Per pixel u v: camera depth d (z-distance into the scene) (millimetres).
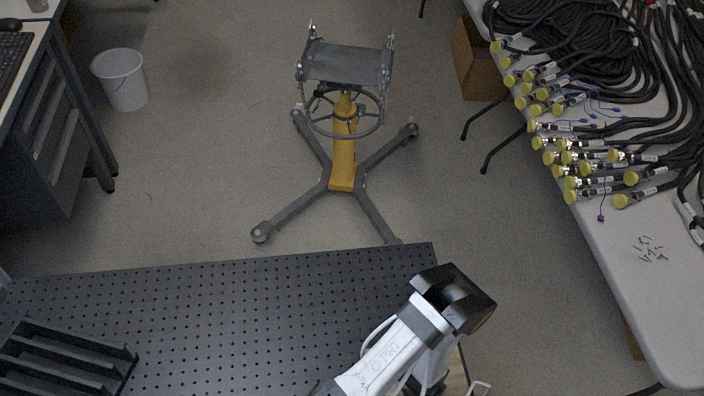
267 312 1145
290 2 3699
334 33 3460
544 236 2418
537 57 2092
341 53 2026
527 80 1935
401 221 2438
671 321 1329
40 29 1790
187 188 2510
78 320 1109
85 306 1136
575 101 1861
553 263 2320
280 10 3622
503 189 2602
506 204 2538
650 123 1827
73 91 2118
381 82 1876
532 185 2629
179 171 2581
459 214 2482
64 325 1100
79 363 989
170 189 2501
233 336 1104
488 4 2265
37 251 2233
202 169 2597
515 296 2200
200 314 1133
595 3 2198
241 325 1121
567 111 1874
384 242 2354
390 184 2589
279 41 3369
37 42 1739
